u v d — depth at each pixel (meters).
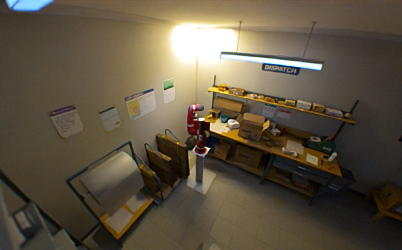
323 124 2.250
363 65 1.689
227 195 2.407
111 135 1.728
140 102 1.974
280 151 2.152
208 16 1.530
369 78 1.711
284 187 2.561
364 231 1.881
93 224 1.827
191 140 3.266
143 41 1.729
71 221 1.544
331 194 2.384
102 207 1.892
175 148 2.302
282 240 1.830
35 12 0.872
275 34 2.052
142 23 1.639
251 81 2.555
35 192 1.175
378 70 1.628
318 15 1.097
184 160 2.325
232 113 3.029
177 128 3.042
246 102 2.574
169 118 2.689
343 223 1.995
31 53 0.931
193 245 1.774
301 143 2.343
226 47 2.508
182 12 1.357
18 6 0.538
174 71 2.418
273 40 2.101
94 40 1.270
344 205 2.244
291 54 2.063
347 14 0.946
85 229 1.735
